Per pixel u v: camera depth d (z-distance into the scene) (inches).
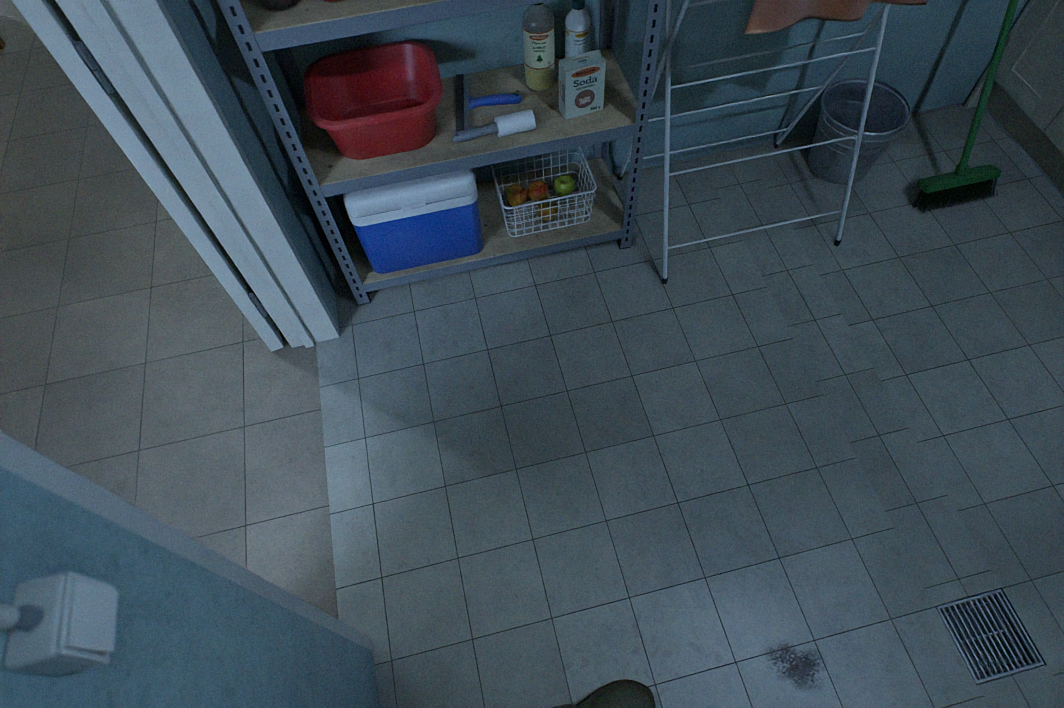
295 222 71.80
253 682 36.30
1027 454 71.29
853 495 69.66
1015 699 59.62
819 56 85.59
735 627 63.49
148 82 49.02
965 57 91.90
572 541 68.22
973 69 94.25
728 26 78.49
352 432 75.38
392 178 68.34
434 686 61.79
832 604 64.25
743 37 80.31
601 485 71.17
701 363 78.40
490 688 61.54
